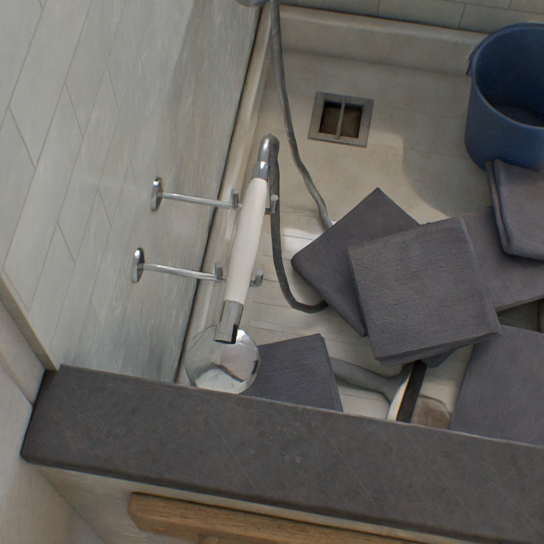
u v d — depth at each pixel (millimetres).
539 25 1604
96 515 972
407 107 1770
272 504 745
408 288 1496
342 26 1734
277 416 762
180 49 1061
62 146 689
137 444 751
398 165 1715
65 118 686
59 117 672
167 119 1053
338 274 1567
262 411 764
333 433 757
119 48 802
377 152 1726
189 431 756
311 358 1507
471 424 1477
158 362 1256
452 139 1741
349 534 801
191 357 950
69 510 946
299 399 1483
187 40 1093
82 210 770
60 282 741
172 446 750
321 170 1708
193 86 1180
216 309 1587
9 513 748
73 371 776
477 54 1580
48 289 713
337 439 755
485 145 1634
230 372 939
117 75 810
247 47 1639
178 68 1068
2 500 725
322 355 1508
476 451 752
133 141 908
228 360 939
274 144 1096
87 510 953
